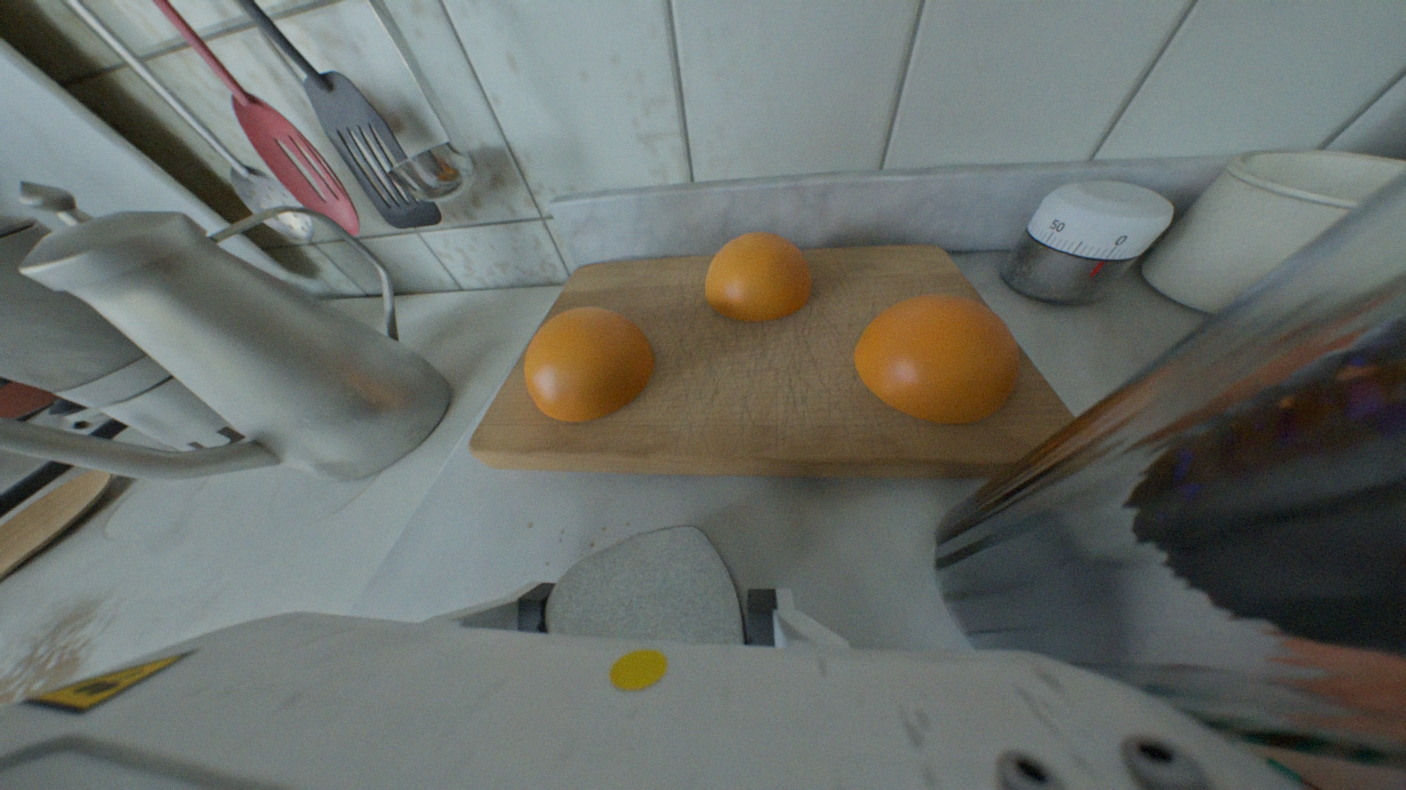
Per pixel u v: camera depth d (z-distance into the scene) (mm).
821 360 174
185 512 198
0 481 245
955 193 226
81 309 167
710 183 250
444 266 350
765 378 170
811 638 76
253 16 169
